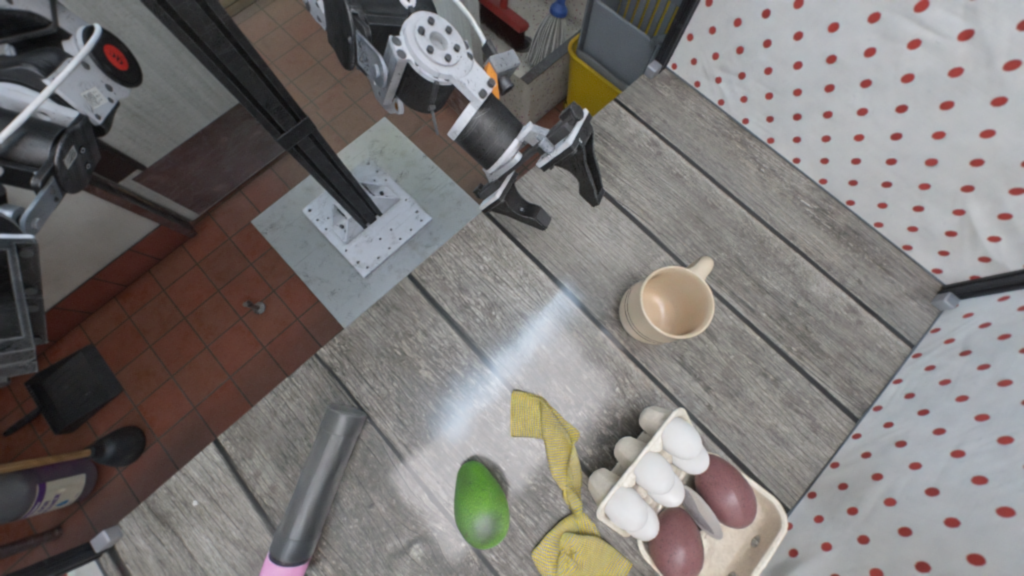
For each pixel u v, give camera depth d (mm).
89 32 332
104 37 346
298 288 1284
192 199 1276
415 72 267
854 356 475
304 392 464
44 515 1104
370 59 274
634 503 347
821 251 511
